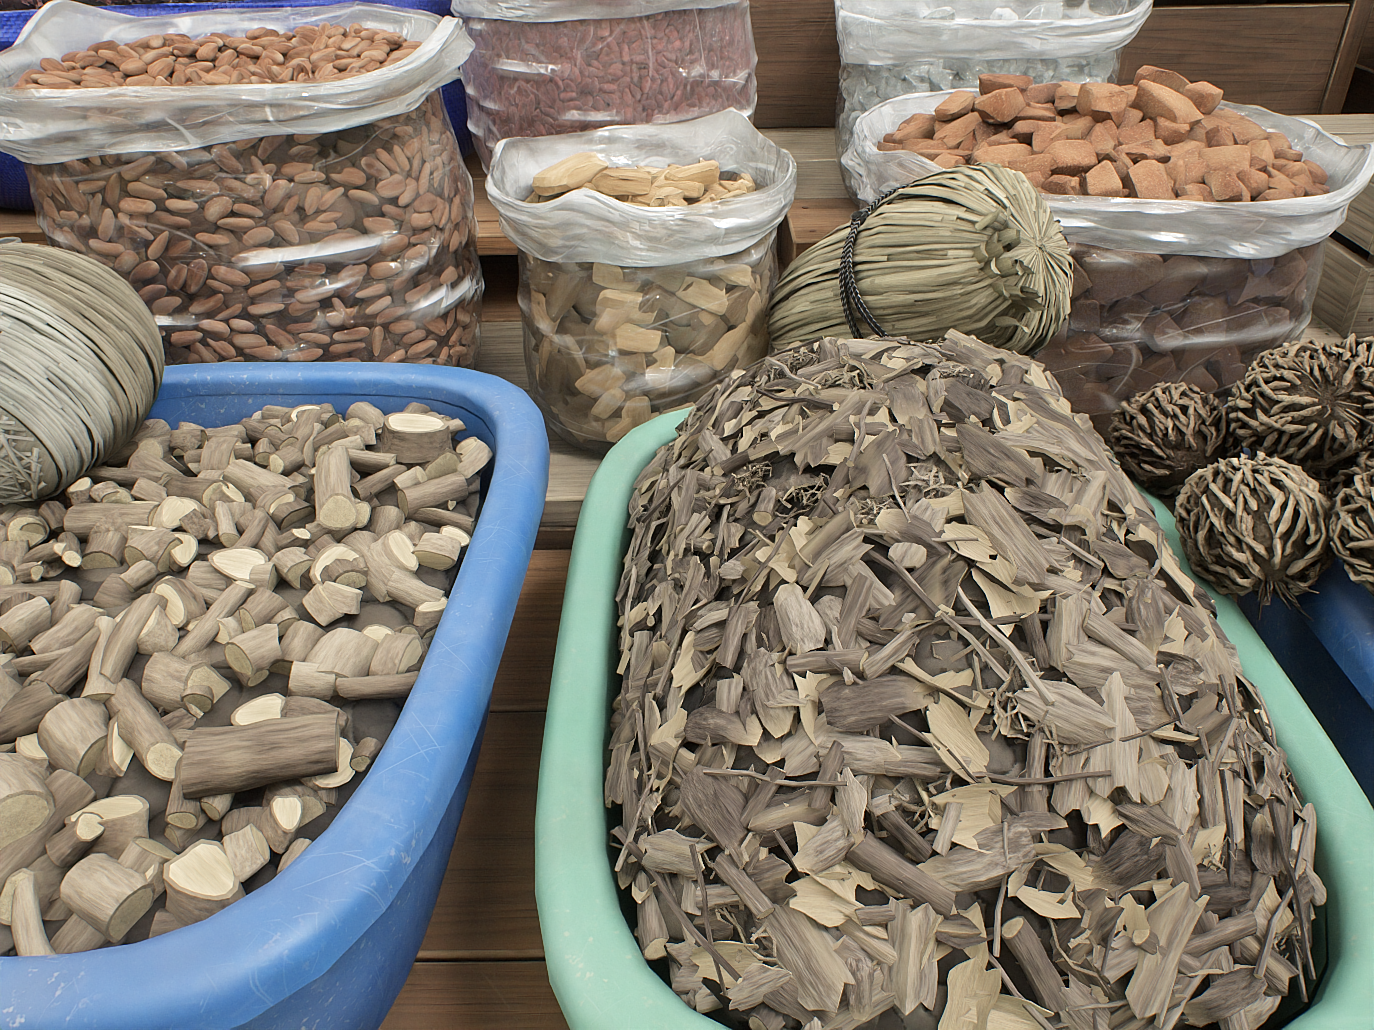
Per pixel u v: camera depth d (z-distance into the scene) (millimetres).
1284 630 541
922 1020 313
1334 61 1067
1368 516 414
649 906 345
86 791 363
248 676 400
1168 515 527
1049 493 361
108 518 485
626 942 334
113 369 506
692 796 337
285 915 306
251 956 296
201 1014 290
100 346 501
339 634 421
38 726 391
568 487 721
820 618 343
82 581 468
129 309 521
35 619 427
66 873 345
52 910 335
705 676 368
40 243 969
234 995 292
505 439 539
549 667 628
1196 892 311
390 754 358
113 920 322
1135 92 724
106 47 741
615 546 518
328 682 403
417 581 464
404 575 467
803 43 1235
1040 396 410
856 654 327
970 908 313
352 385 609
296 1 921
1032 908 310
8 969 293
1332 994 315
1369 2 1034
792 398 429
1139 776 318
